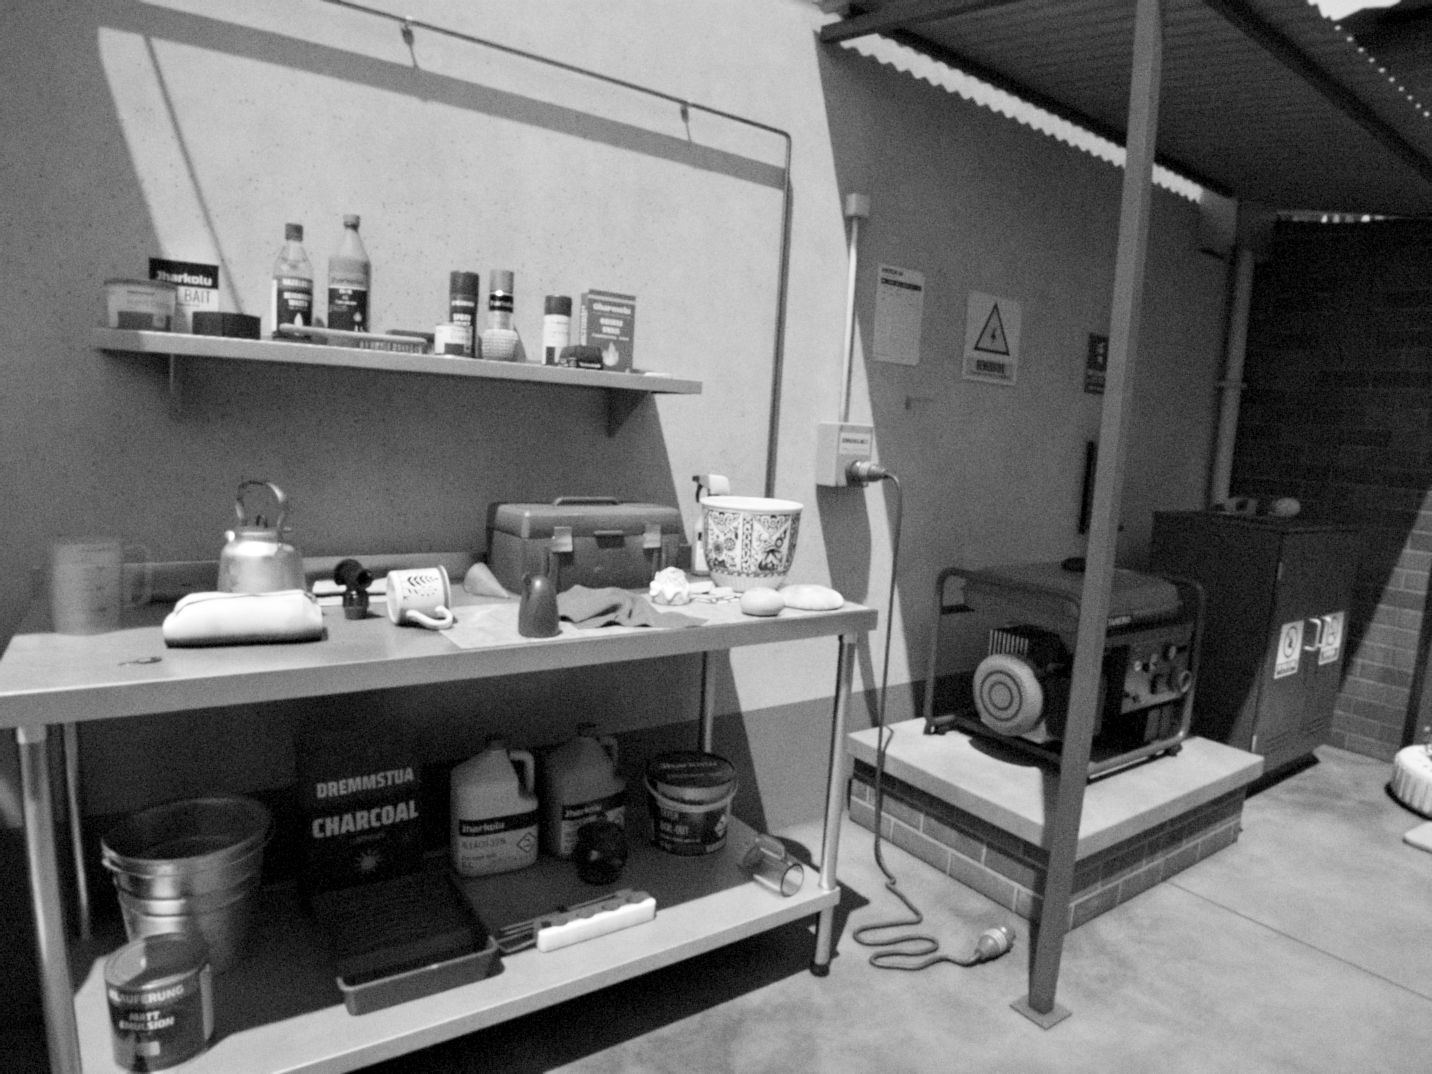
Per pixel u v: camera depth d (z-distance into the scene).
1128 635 2.437
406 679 1.283
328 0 1.631
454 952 1.607
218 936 1.462
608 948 1.661
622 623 1.553
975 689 2.599
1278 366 3.888
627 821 2.216
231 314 1.468
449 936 1.624
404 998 1.451
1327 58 2.017
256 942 1.585
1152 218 3.449
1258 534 2.990
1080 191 3.144
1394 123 2.338
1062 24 2.138
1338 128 2.511
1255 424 3.984
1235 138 2.838
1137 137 1.612
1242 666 3.045
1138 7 1.595
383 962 1.545
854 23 2.239
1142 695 2.539
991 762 2.562
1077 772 1.763
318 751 1.757
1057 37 2.235
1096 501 1.715
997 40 2.323
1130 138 1.624
